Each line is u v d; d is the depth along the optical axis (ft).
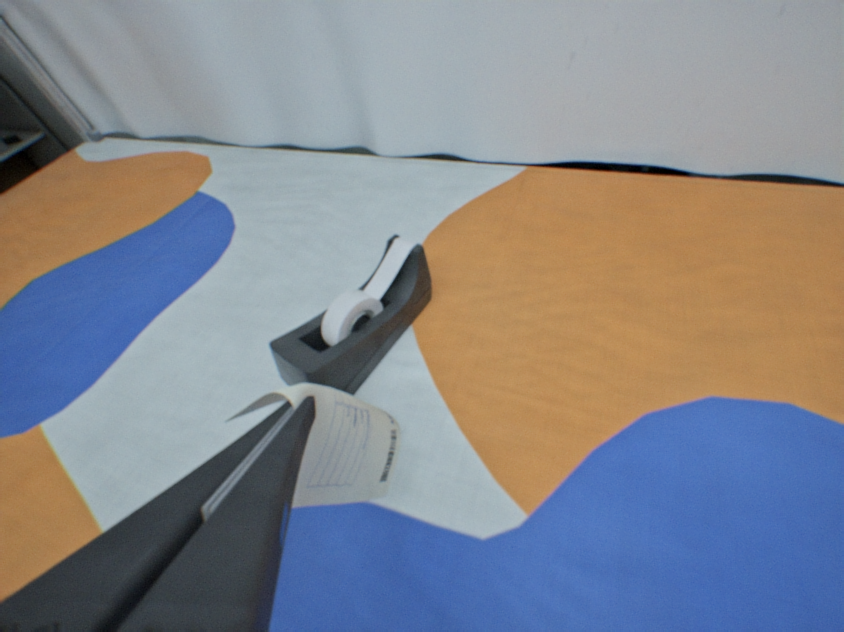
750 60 1.160
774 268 1.137
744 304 1.075
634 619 0.701
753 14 1.090
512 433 0.942
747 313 1.057
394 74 1.555
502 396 1.005
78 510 0.973
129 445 1.068
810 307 1.041
